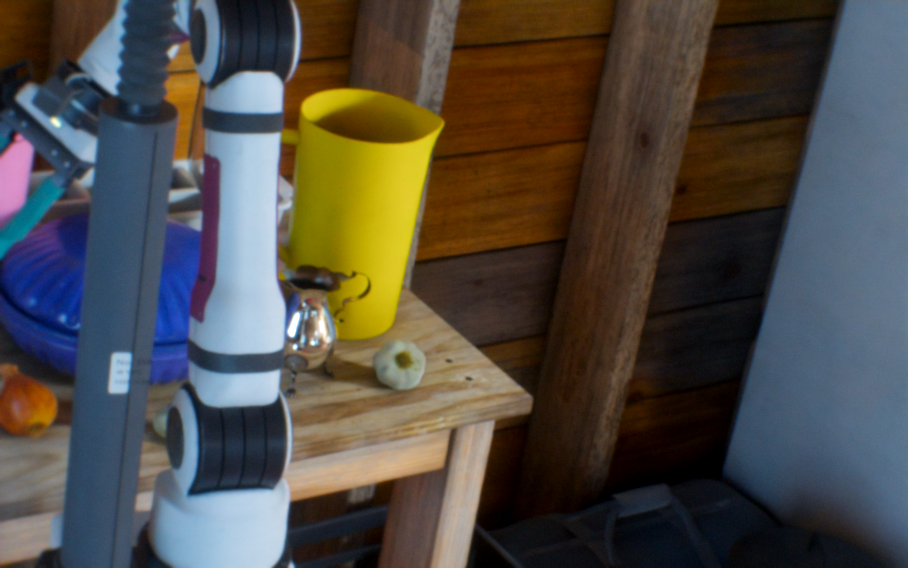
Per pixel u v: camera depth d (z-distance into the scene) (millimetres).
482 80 2723
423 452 1985
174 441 1552
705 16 2680
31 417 1761
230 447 1531
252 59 1476
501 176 2826
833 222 2809
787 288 2902
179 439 1539
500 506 3153
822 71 3081
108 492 1489
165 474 1591
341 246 1971
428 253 2819
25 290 1840
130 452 1482
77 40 2268
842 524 2877
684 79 2714
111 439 1468
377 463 1957
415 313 2100
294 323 1896
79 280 1831
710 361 3270
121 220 1387
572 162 2888
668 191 2800
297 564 2685
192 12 1546
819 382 2876
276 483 1567
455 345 2055
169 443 1566
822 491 2902
